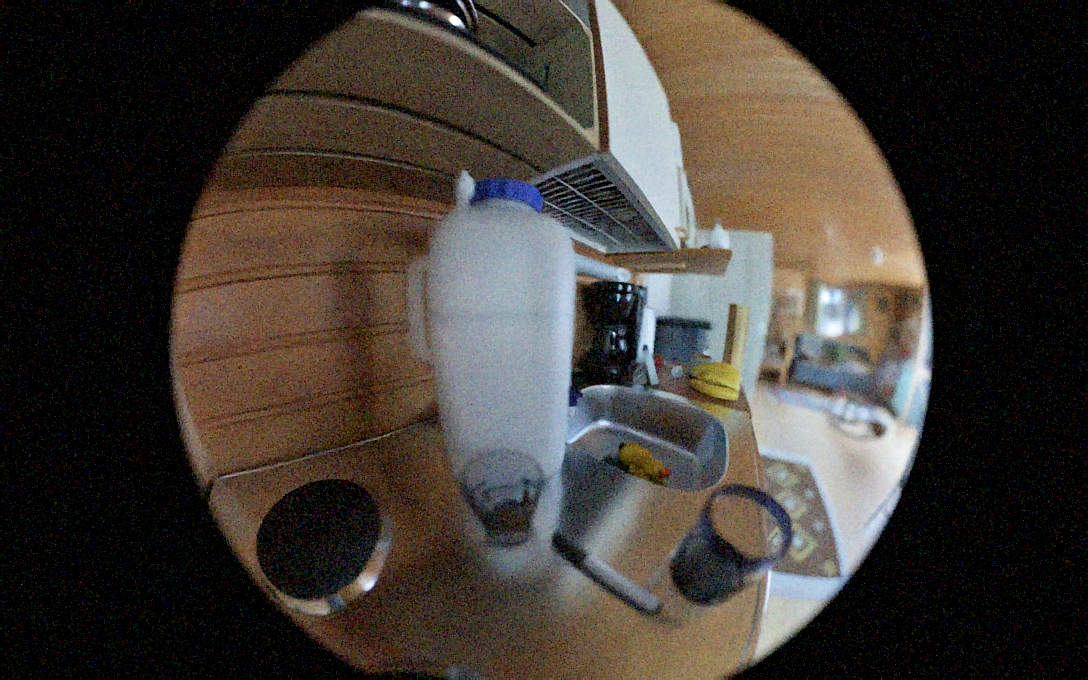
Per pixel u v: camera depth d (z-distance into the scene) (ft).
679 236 1.956
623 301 2.065
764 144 1.889
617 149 0.703
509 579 0.436
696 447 1.507
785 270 8.789
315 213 0.608
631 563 0.482
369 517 0.494
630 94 0.763
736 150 2.391
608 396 2.092
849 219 2.083
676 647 0.170
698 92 1.503
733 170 3.016
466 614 0.299
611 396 2.084
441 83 0.302
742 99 1.262
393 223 0.948
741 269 5.126
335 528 0.387
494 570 0.461
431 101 0.359
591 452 1.748
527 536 0.606
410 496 0.693
